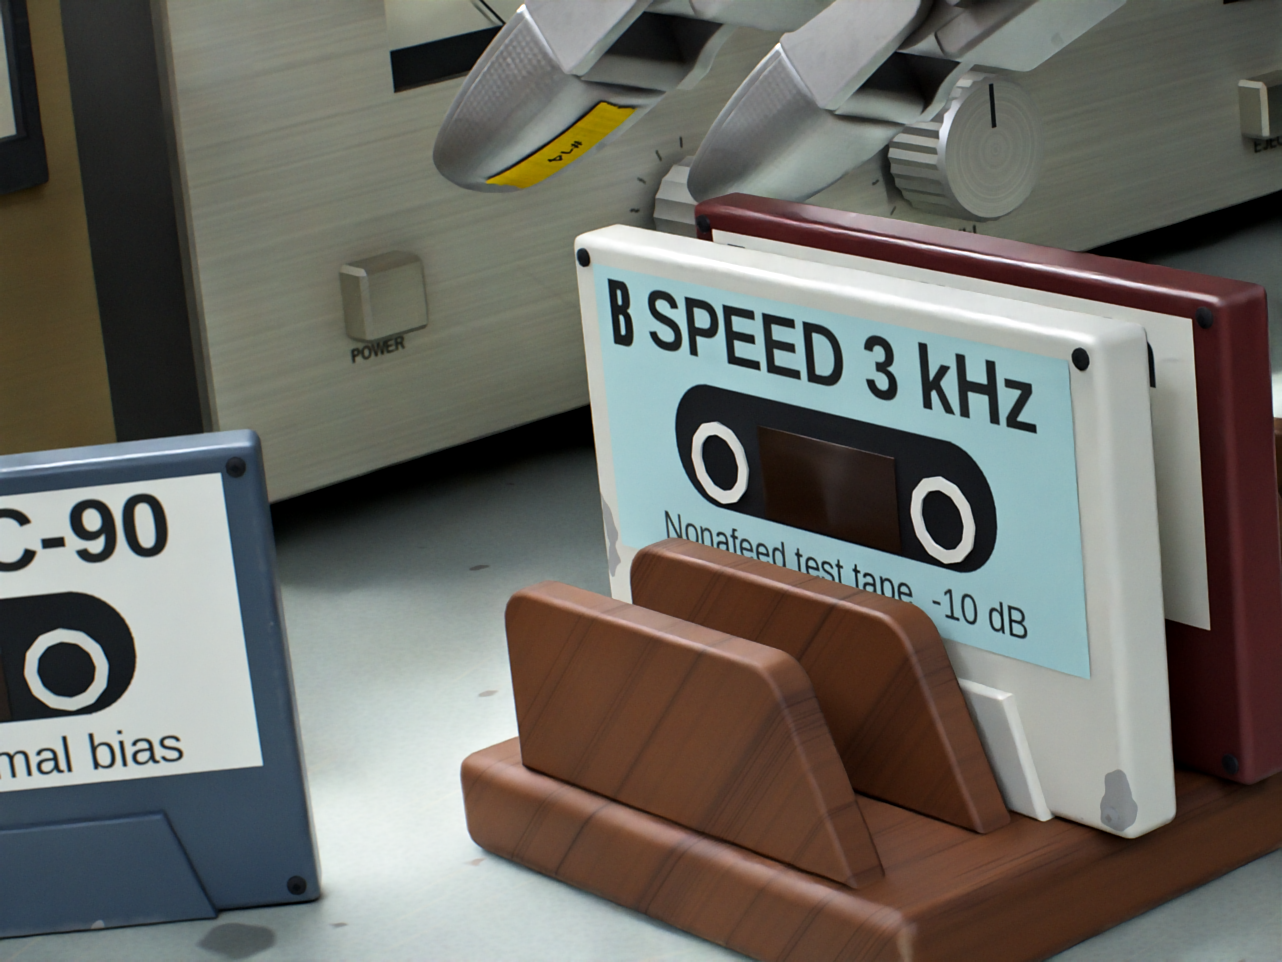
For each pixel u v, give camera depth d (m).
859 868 0.446
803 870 0.452
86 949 0.475
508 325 0.647
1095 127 0.741
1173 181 0.759
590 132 0.526
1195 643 0.467
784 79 0.565
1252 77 0.770
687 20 0.530
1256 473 0.458
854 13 0.556
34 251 0.559
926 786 0.464
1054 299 0.469
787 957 0.453
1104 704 0.450
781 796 0.450
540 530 0.635
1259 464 0.458
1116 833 0.455
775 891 0.452
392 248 0.627
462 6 0.638
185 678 0.474
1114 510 0.441
